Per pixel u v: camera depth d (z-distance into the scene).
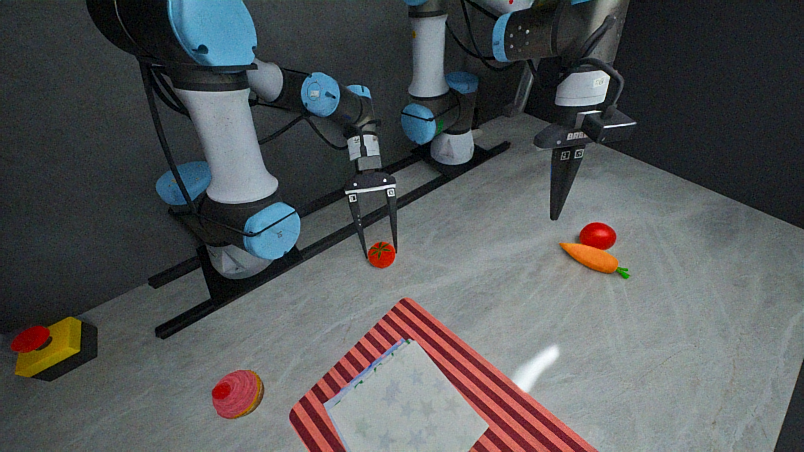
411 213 0.668
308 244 0.612
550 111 0.920
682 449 0.357
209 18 0.236
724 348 0.439
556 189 0.458
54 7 0.656
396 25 1.217
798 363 0.420
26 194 0.815
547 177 0.745
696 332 0.457
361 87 0.516
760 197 0.627
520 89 0.936
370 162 0.458
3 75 0.667
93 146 0.846
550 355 0.441
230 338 0.475
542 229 0.621
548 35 0.351
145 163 0.954
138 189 0.986
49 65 0.702
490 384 0.414
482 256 0.576
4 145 0.733
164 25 0.233
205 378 0.433
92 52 0.734
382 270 0.560
